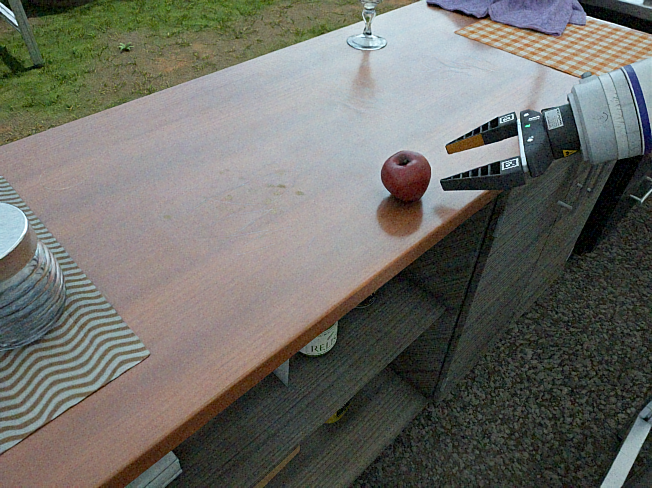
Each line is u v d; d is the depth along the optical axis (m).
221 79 0.931
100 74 2.854
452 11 1.237
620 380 1.488
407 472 1.273
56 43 3.149
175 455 0.770
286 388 0.907
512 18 1.182
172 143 0.768
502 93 0.923
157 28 3.353
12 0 2.640
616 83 0.521
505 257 1.013
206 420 0.470
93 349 0.493
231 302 0.543
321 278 0.573
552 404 1.424
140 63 2.974
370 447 1.202
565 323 1.638
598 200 1.586
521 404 1.421
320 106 0.867
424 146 0.783
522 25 1.160
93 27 3.357
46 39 3.190
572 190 1.141
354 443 1.208
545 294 1.728
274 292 0.555
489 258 0.930
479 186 0.571
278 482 1.136
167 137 0.780
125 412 0.448
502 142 0.798
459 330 1.084
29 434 0.429
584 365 1.523
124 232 0.619
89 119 0.813
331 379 0.923
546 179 0.932
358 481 1.254
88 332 0.508
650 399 1.218
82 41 3.184
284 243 0.613
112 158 0.734
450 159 0.759
